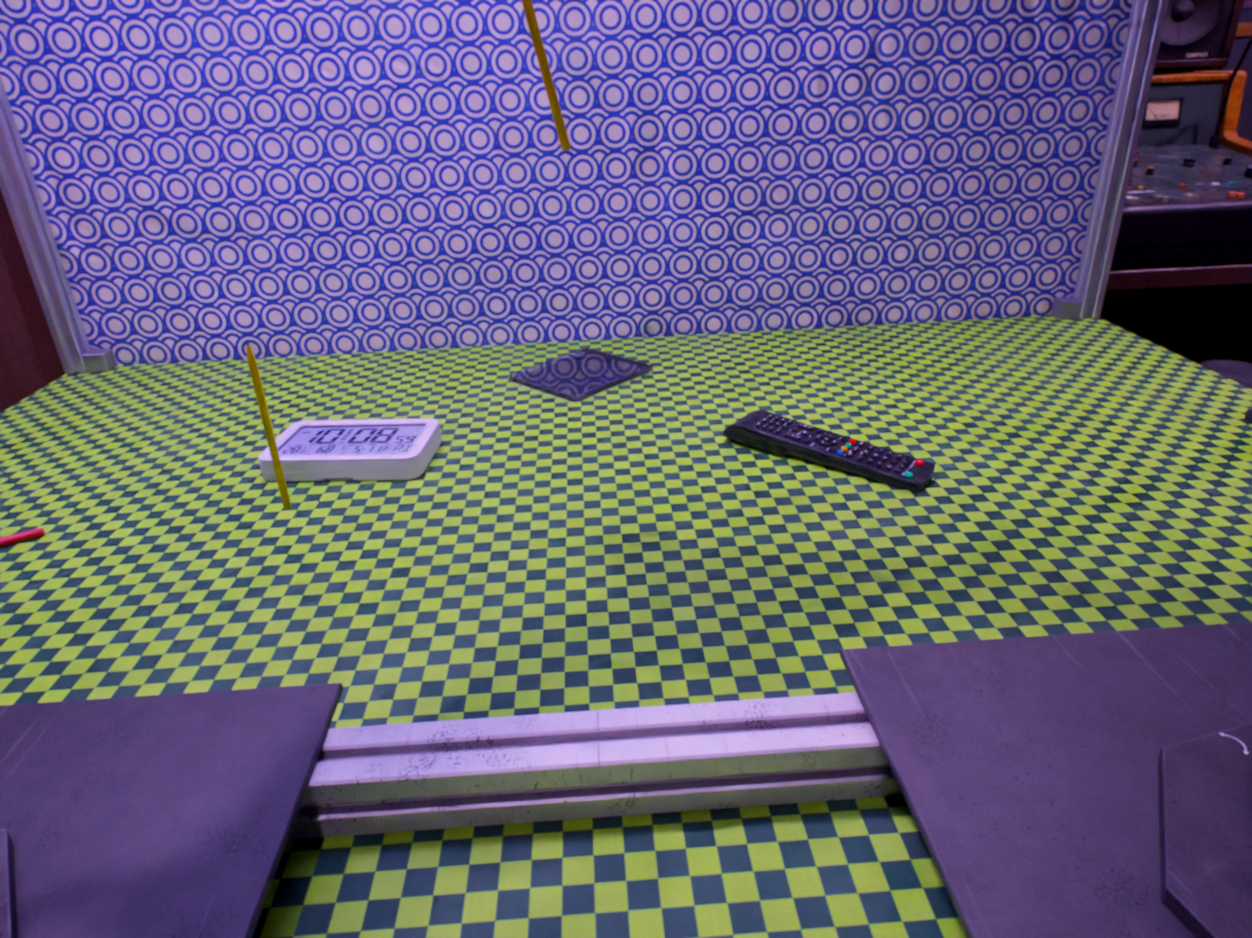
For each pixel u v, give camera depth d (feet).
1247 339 5.460
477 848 1.387
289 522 2.441
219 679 1.808
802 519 2.338
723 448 2.790
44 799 1.326
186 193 3.588
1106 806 1.233
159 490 2.670
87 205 3.587
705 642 1.858
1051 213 3.829
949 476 2.540
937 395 3.147
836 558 2.149
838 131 3.623
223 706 1.508
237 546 2.326
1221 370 3.615
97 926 1.121
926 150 3.678
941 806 1.245
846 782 1.424
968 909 1.093
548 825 1.424
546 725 1.459
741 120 3.582
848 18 3.434
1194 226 4.242
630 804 1.419
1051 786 1.270
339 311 3.846
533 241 3.756
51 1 3.255
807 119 3.595
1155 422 2.843
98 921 1.128
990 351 3.585
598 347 3.857
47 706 1.527
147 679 1.818
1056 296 4.003
